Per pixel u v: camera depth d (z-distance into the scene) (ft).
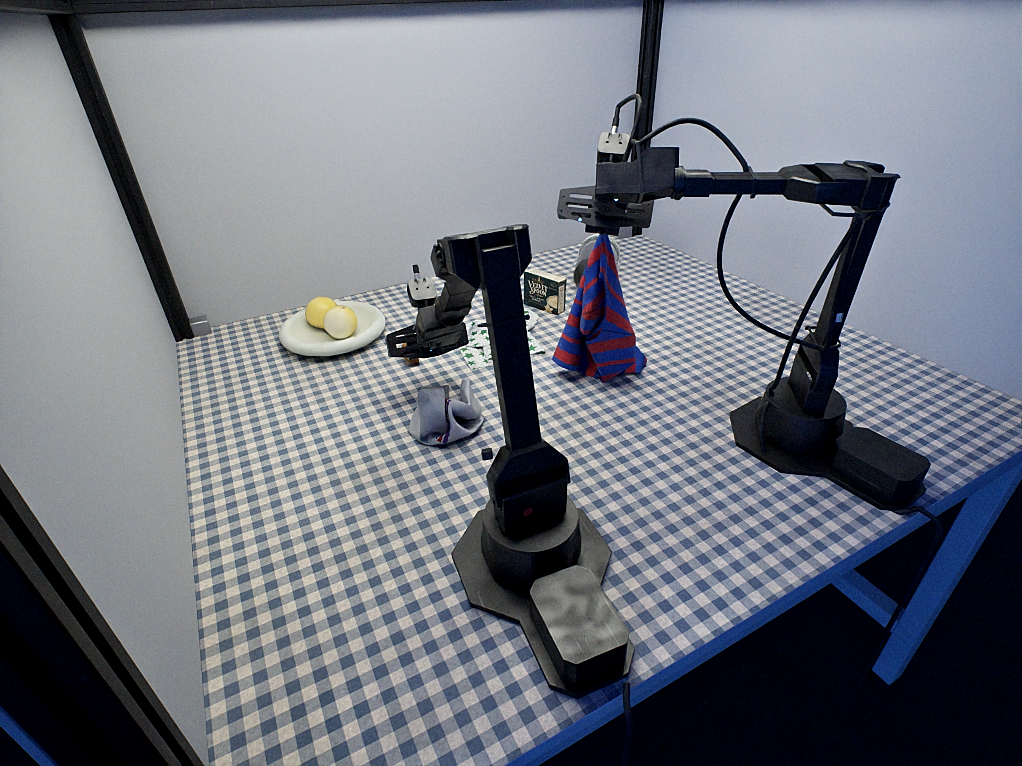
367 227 4.837
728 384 3.710
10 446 1.220
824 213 4.250
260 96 4.037
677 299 4.792
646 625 2.290
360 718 2.020
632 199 2.643
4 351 1.335
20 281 1.574
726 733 4.518
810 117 4.139
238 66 3.896
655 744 4.467
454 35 4.454
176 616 2.074
